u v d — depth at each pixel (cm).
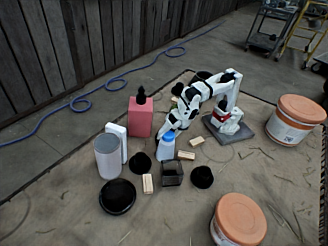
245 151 70.8
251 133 75.7
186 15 350.2
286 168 67.0
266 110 91.2
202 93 51.3
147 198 54.0
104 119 187.7
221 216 42.1
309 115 66.4
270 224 52.3
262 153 70.9
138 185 56.6
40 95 178.7
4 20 132.6
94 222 48.1
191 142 69.2
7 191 128.4
